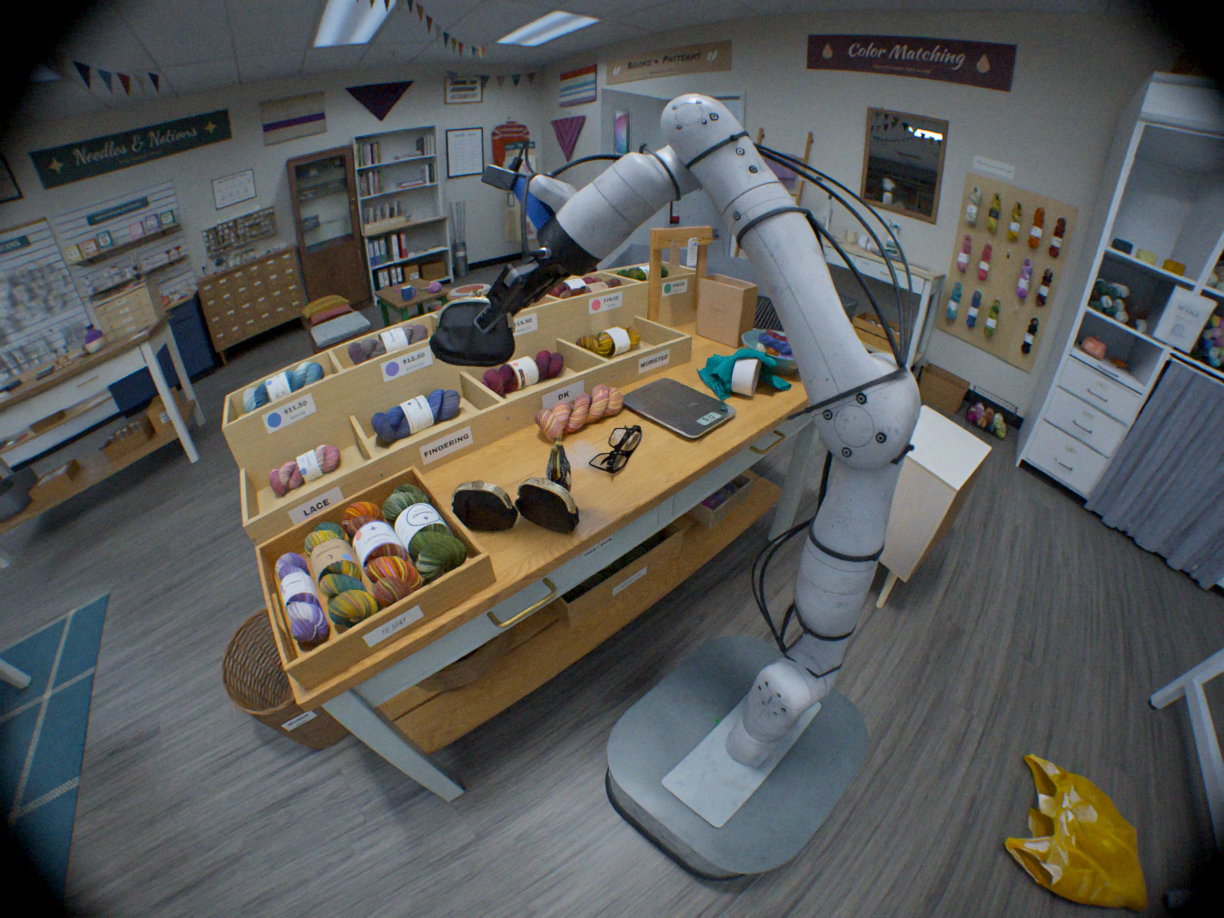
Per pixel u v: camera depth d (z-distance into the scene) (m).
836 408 0.349
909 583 1.428
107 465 1.559
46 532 1.315
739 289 1.210
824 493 0.488
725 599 1.419
